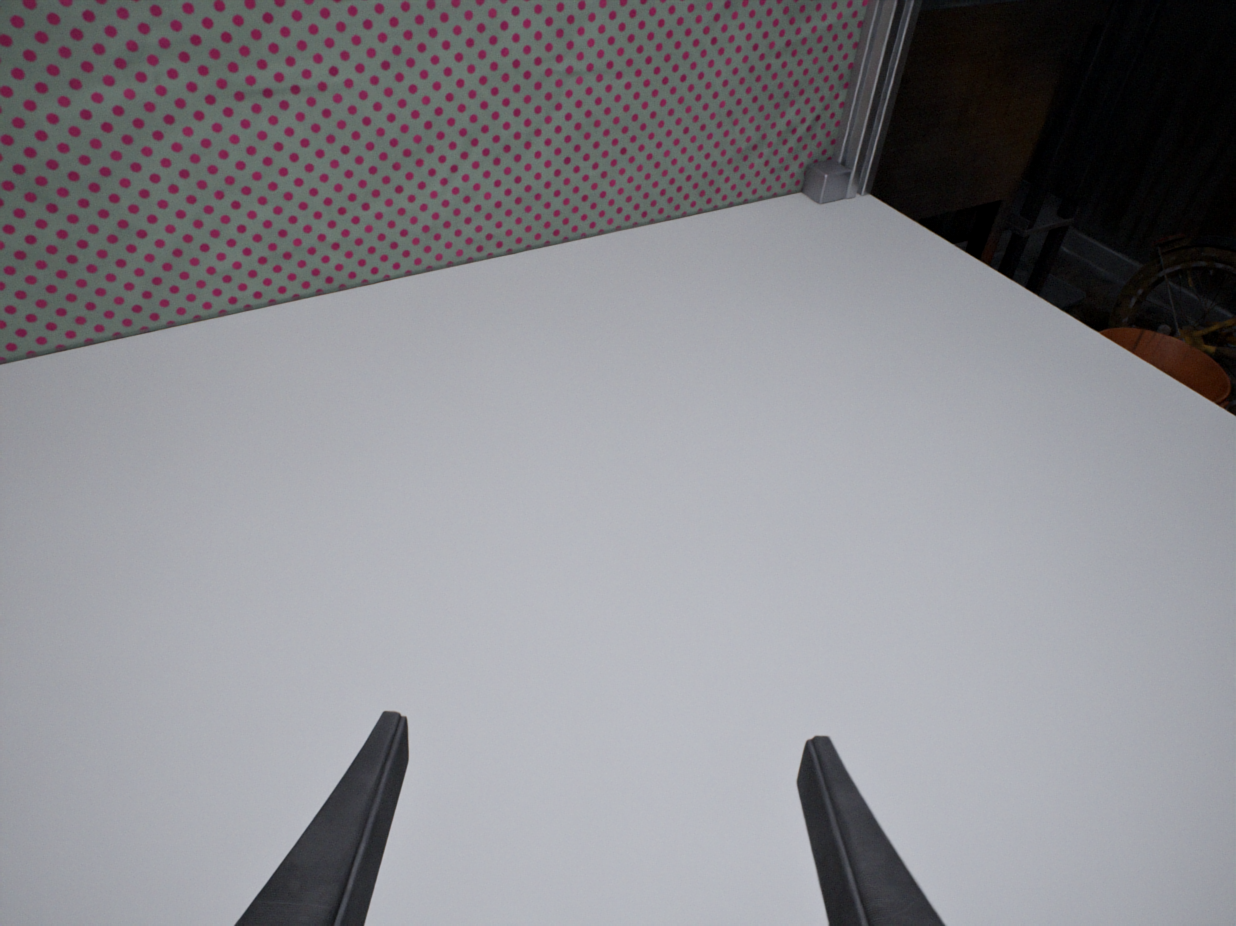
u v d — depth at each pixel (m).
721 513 0.636
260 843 0.439
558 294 0.845
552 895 0.430
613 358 0.771
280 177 0.732
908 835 0.464
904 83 1.131
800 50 0.927
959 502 0.662
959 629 0.571
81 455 0.636
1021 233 1.471
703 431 0.704
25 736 0.472
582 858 0.444
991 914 0.437
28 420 0.661
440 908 0.422
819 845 0.150
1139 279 1.876
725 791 0.476
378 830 0.141
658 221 0.971
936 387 0.772
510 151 0.826
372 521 0.607
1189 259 1.784
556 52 0.789
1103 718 0.527
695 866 0.445
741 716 0.512
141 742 0.474
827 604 0.579
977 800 0.482
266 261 0.770
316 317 0.788
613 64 0.826
